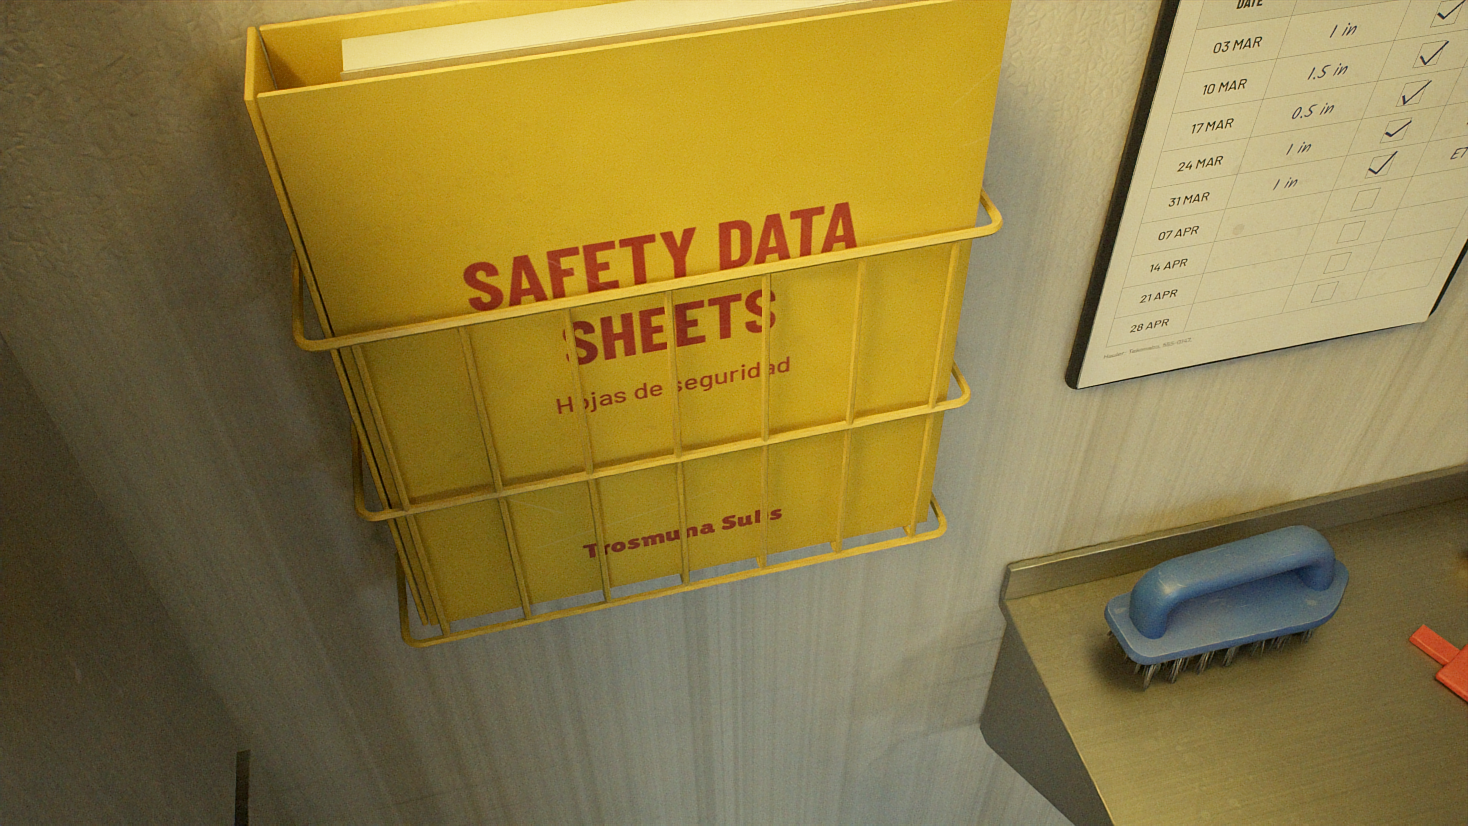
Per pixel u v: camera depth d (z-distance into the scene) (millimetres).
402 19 430
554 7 440
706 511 591
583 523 575
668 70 418
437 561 569
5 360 439
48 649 429
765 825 976
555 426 525
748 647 786
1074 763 766
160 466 558
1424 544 836
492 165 428
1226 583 721
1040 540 783
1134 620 747
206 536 597
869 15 423
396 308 461
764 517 591
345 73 413
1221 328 663
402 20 430
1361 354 727
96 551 492
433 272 453
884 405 569
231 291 502
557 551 585
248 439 560
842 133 455
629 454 549
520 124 419
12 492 424
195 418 544
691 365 520
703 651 777
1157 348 662
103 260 477
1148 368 672
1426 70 567
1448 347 744
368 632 680
